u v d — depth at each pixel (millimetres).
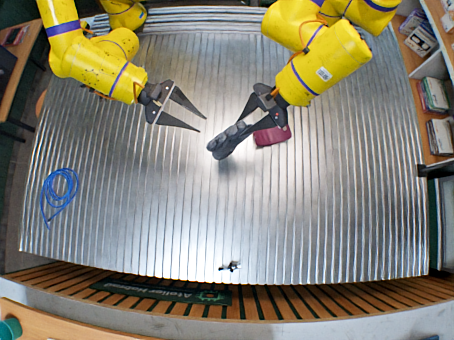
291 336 642
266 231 821
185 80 952
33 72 1842
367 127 896
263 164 871
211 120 911
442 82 1172
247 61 980
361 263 786
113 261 805
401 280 1076
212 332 651
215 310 809
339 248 800
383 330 631
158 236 823
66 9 448
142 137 903
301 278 783
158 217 849
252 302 904
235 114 915
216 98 944
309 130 902
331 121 903
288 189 850
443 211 950
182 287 1030
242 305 884
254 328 652
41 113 943
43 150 904
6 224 1617
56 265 1105
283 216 830
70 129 920
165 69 967
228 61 968
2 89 1159
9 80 1210
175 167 875
